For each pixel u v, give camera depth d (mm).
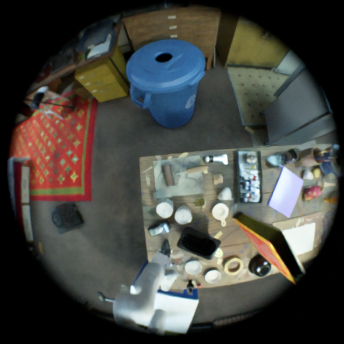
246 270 564
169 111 1093
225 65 1461
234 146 1397
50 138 1641
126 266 1325
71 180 1511
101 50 823
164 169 619
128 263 1328
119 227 1390
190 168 623
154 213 644
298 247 538
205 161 655
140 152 1475
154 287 299
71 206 1411
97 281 1319
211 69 1548
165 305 574
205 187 640
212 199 630
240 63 1399
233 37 1030
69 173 1526
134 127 1521
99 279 1322
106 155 1508
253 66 1476
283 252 301
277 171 616
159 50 779
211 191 635
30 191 1571
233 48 1177
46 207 1508
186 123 1473
